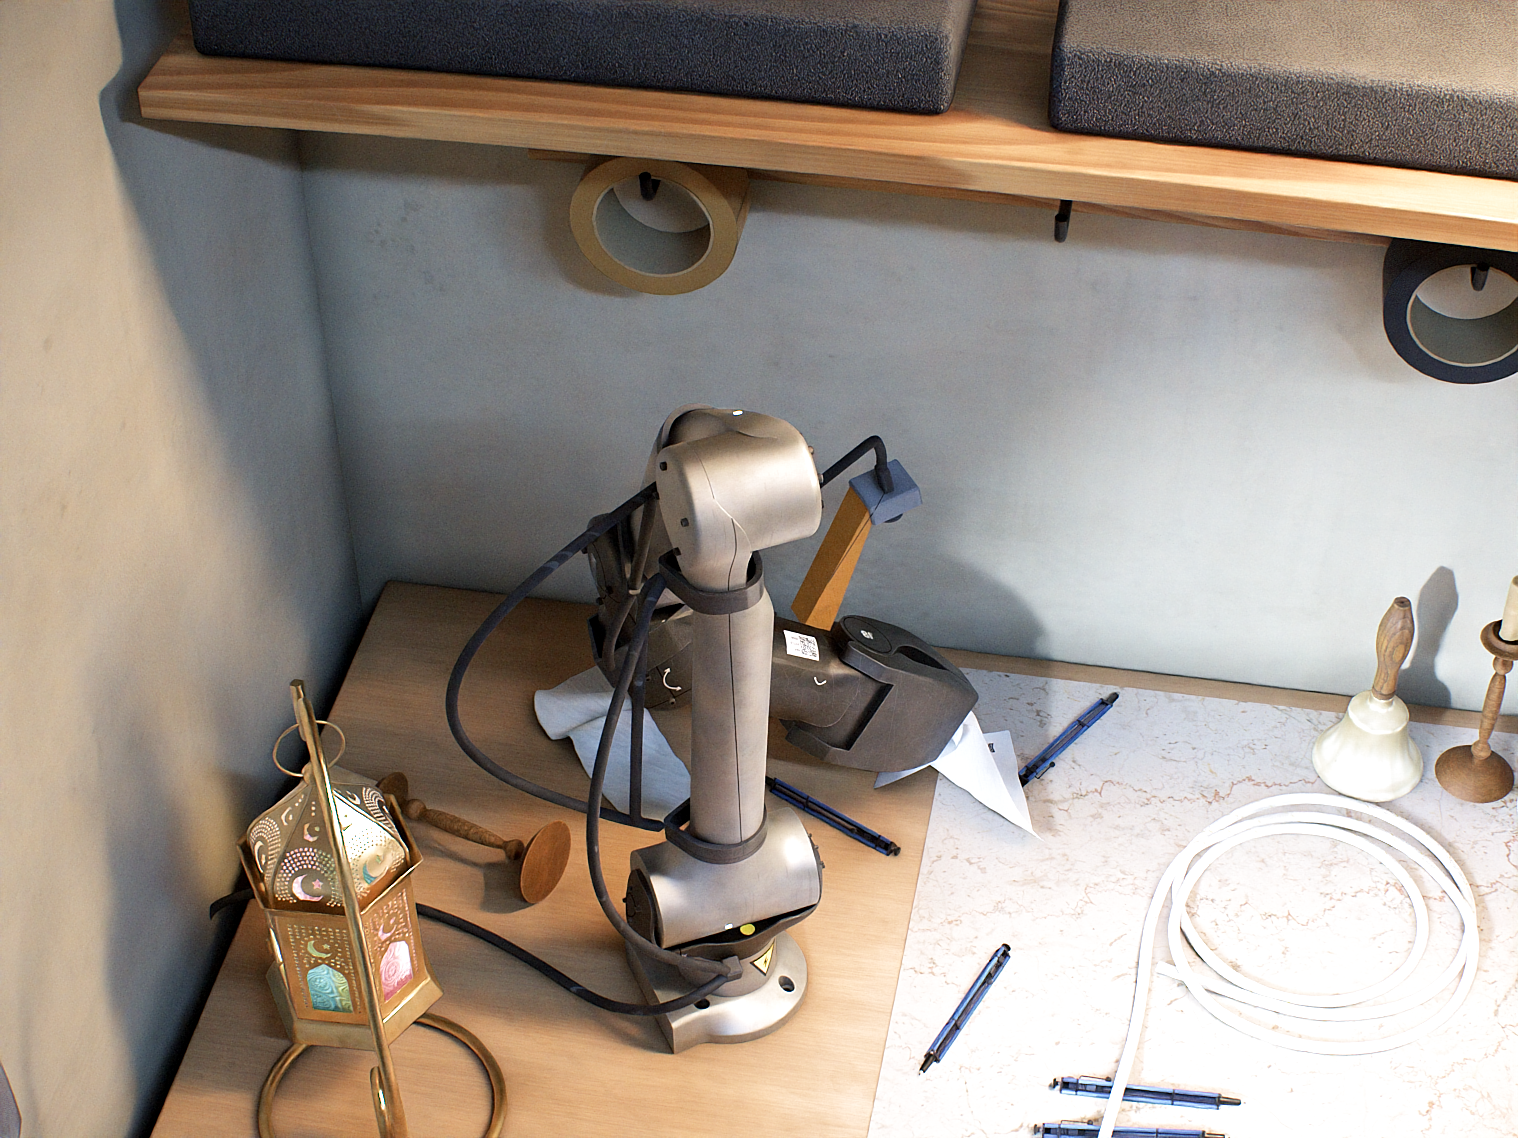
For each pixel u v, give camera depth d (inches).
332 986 61.86
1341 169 52.45
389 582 78.99
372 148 68.54
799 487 53.39
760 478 53.16
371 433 75.37
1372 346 67.08
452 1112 64.07
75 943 59.90
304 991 62.05
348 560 78.23
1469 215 51.27
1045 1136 63.36
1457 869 69.65
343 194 69.73
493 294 71.15
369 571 79.16
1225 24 52.61
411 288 71.51
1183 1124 63.72
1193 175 52.19
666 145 53.66
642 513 59.61
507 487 75.84
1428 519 70.55
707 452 53.29
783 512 53.44
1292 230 64.35
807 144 53.06
